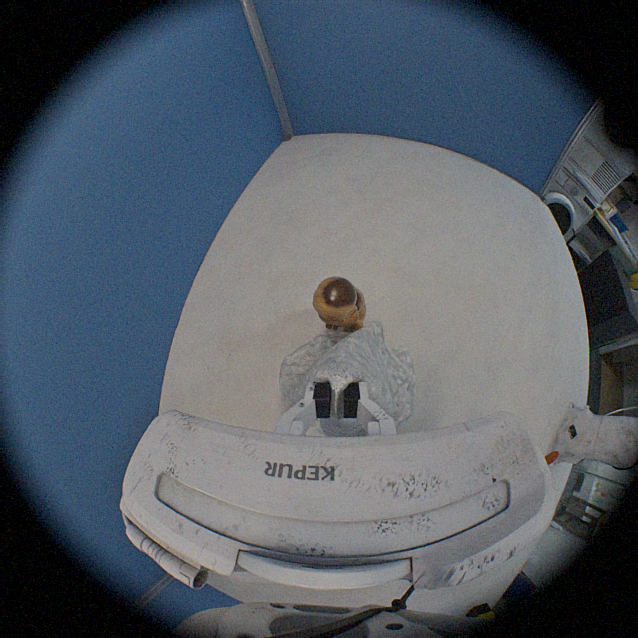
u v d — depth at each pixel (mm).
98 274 167
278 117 499
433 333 302
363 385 114
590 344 391
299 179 476
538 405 206
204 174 339
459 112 294
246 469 57
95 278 162
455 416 251
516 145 256
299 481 54
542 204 359
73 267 107
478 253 334
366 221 393
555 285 270
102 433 145
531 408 210
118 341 226
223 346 347
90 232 126
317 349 302
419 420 261
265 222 434
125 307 239
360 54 186
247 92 292
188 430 70
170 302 352
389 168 452
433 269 337
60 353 85
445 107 305
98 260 161
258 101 359
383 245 368
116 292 214
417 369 288
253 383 318
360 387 113
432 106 328
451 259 338
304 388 169
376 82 304
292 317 346
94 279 160
